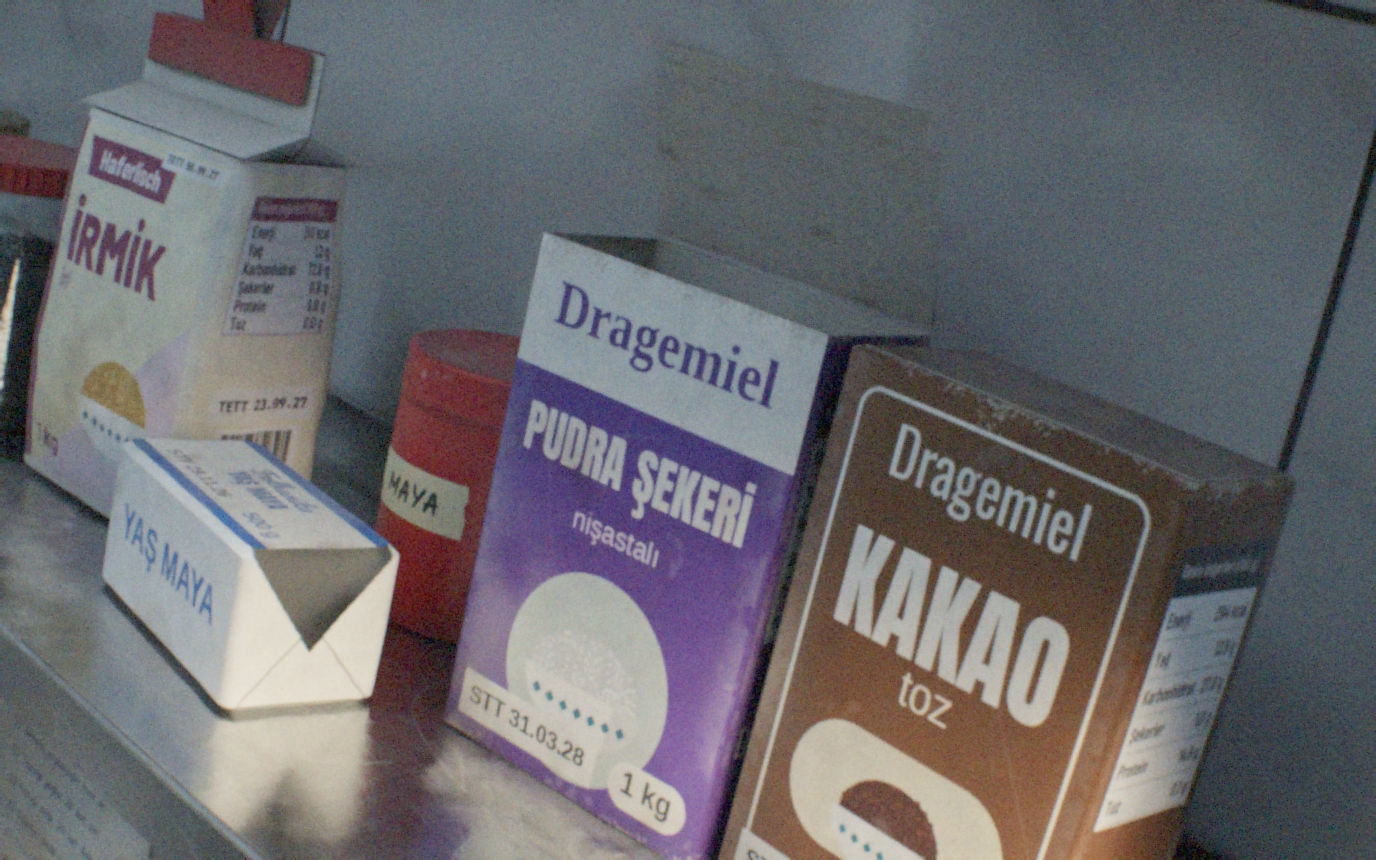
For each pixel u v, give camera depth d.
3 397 0.800
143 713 0.569
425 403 0.682
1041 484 0.459
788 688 0.524
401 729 0.606
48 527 0.707
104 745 0.557
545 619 0.586
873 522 0.500
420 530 0.686
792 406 0.519
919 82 0.660
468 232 0.833
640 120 0.757
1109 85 0.606
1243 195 0.574
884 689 0.497
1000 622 0.468
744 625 0.533
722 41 0.725
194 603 0.600
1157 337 0.597
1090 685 0.446
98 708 0.564
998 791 0.467
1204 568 0.444
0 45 1.161
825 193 0.564
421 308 0.858
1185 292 0.590
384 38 0.873
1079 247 0.617
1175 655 0.449
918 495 0.489
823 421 0.522
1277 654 0.569
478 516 0.678
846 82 0.683
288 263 0.707
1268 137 0.567
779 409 0.522
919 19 0.659
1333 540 0.555
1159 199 0.595
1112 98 0.606
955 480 0.479
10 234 0.863
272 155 0.685
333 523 0.617
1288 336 0.565
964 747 0.476
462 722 0.614
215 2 0.714
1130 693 0.439
